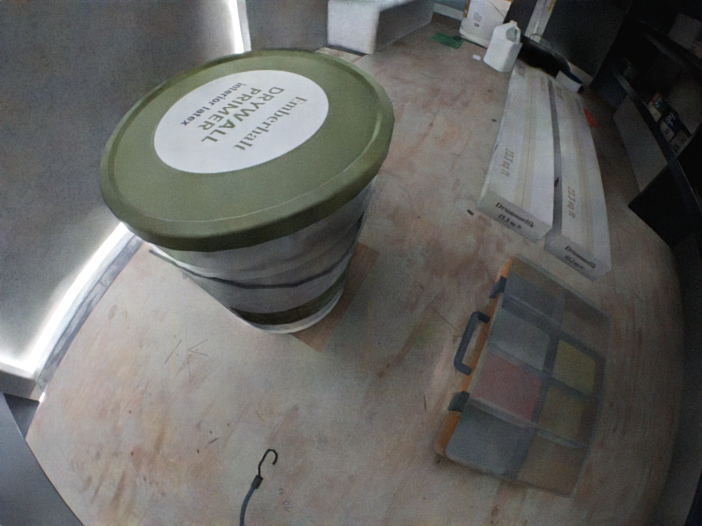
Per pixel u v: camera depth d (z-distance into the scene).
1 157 0.285
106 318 0.481
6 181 0.321
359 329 0.515
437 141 0.785
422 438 0.426
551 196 0.614
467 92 0.970
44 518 0.168
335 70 0.287
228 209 0.185
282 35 0.851
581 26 1.108
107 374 0.427
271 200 0.190
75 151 0.483
